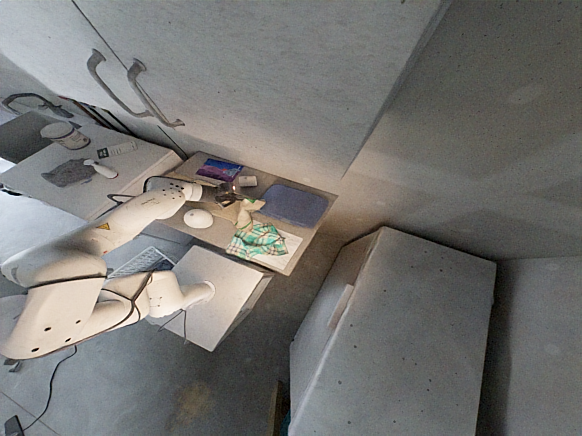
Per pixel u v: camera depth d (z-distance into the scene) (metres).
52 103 1.407
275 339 1.444
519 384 0.679
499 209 0.667
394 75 0.189
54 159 1.064
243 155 1.019
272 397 1.209
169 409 1.260
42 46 0.367
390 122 0.522
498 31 0.307
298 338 1.275
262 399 1.284
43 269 0.273
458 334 0.763
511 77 0.350
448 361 0.722
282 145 0.365
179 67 0.285
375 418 0.648
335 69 0.205
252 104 0.297
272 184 1.054
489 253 0.978
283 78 0.237
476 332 0.766
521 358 0.713
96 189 0.968
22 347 0.256
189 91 0.325
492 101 0.393
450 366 0.715
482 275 0.870
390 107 0.485
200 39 0.232
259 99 0.283
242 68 0.246
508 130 0.431
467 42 0.331
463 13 0.303
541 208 0.594
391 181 0.750
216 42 0.228
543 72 0.329
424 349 0.739
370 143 0.616
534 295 0.786
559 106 0.361
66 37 0.318
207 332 0.758
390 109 0.490
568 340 0.634
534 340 0.708
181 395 1.293
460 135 0.482
